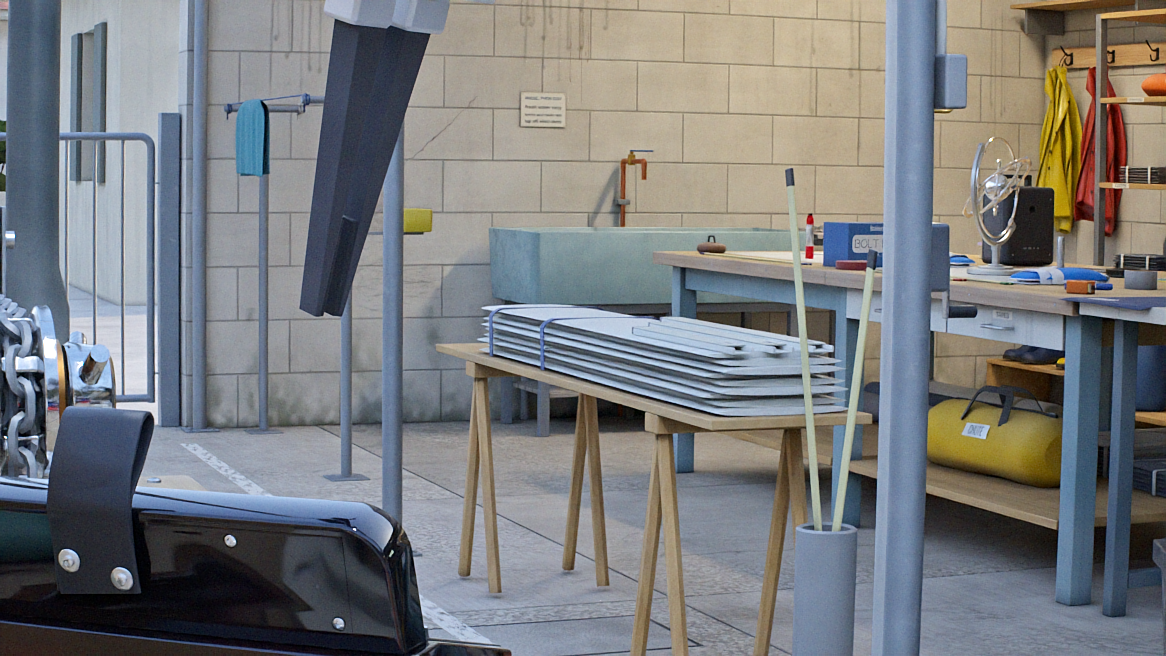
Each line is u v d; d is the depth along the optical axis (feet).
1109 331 17.861
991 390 20.370
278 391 29.248
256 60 28.749
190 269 28.660
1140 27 30.837
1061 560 17.705
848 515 21.484
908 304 10.702
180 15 28.872
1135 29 30.960
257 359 29.104
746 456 26.863
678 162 31.142
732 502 23.157
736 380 13.868
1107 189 31.234
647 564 14.728
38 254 9.697
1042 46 33.282
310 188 29.178
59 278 9.797
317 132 29.148
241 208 28.848
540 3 30.167
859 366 12.946
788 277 22.052
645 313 31.147
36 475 4.641
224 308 28.877
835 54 31.938
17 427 4.627
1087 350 17.440
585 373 16.052
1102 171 29.007
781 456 14.896
